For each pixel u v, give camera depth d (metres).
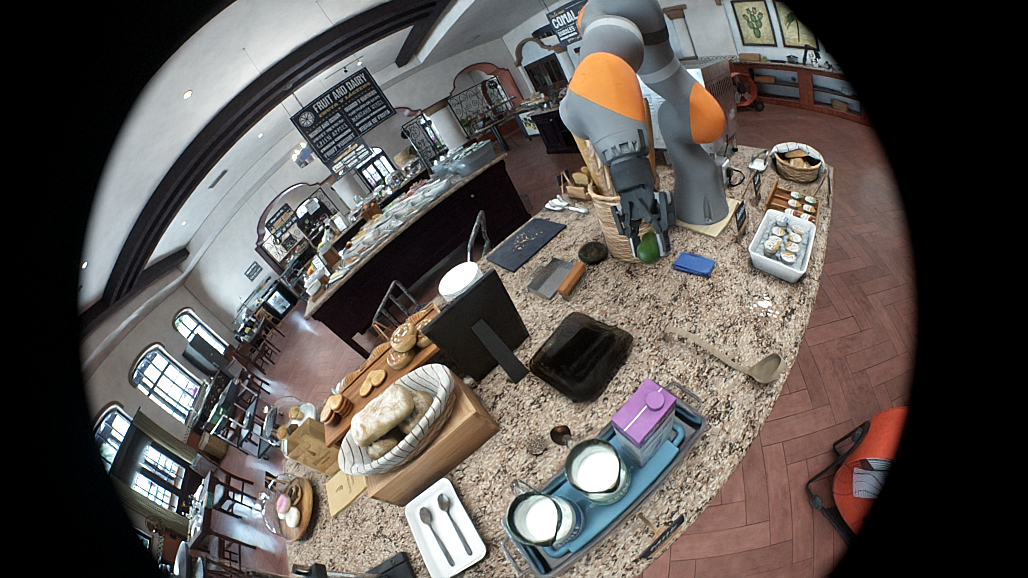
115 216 1.177
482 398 0.810
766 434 0.909
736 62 2.754
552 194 3.659
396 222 2.747
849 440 0.563
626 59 0.368
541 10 5.223
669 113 0.629
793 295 0.492
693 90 0.500
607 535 0.384
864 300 0.797
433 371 0.671
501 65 7.770
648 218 0.404
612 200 0.733
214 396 4.418
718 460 0.406
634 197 0.421
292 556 0.648
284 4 1.185
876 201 0.884
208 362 4.811
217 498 1.996
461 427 0.630
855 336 0.774
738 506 0.791
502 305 0.738
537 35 4.291
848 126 1.431
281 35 1.677
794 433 0.811
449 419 0.648
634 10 0.348
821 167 0.619
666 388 0.517
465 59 7.145
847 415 0.634
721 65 0.661
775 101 2.689
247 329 5.012
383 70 5.661
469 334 0.723
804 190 0.629
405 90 6.865
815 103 2.000
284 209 6.375
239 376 3.554
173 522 1.714
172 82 0.828
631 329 0.720
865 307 0.776
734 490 0.851
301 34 1.959
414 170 5.483
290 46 2.046
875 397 0.533
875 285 0.753
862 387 0.625
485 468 0.653
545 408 0.694
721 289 0.639
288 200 8.663
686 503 0.389
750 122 2.700
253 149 4.264
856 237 0.983
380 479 0.610
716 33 2.750
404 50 4.911
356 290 2.714
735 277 0.633
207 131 2.059
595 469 0.417
